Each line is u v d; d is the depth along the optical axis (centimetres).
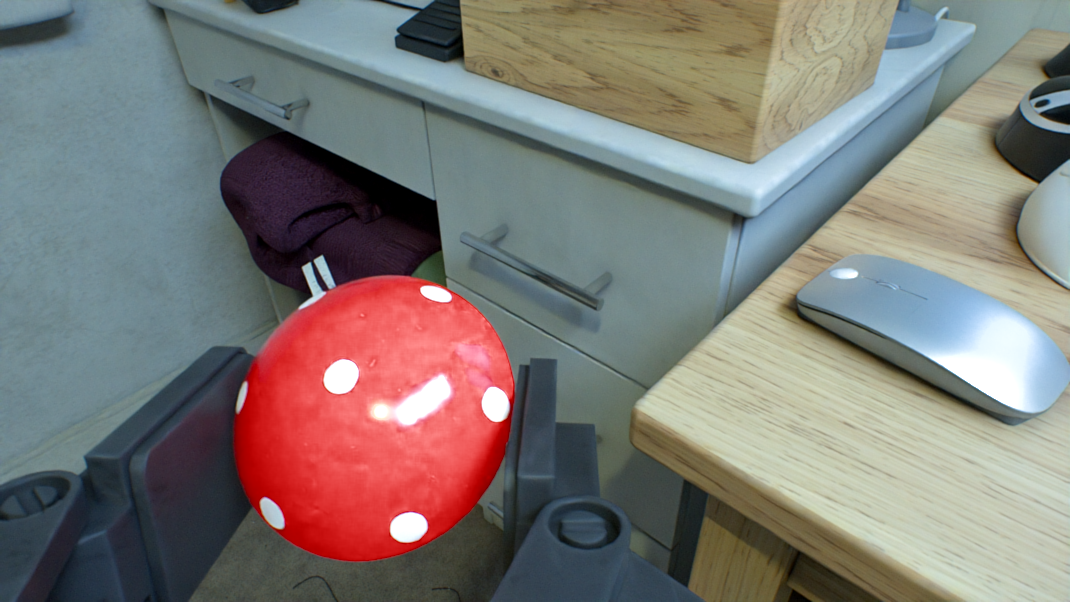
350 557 10.9
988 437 26.6
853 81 55.1
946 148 46.9
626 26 49.8
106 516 9.4
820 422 27.4
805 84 48.4
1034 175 42.7
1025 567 22.2
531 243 65.1
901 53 65.8
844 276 32.1
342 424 10.4
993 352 27.3
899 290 30.5
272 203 91.4
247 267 130.1
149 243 114.2
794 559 32.2
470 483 10.9
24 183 97.3
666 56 48.6
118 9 97.3
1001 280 34.6
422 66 66.5
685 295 54.6
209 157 115.9
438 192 71.9
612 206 55.5
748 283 55.8
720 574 35.0
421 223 97.2
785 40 43.2
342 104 76.7
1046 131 42.0
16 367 106.4
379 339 11.0
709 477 27.1
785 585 34.1
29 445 112.8
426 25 69.3
